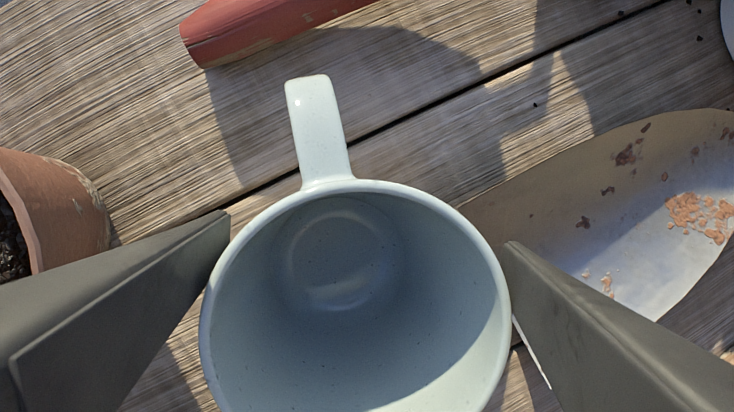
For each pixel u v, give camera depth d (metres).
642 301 0.202
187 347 0.202
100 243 0.176
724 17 0.211
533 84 0.208
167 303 0.090
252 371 0.133
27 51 0.177
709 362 0.061
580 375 0.079
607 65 0.212
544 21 0.205
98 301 0.064
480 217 0.193
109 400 0.068
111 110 0.185
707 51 0.219
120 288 0.070
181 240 0.099
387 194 0.115
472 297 0.135
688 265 0.201
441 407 0.129
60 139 0.184
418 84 0.201
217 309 0.113
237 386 0.120
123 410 0.201
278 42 0.177
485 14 0.201
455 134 0.206
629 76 0.214
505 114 0.208
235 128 0.193
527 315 0.108
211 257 0.117
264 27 0.166
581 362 0.079
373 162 0.203
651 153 0.199
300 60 0.193
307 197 0.106
